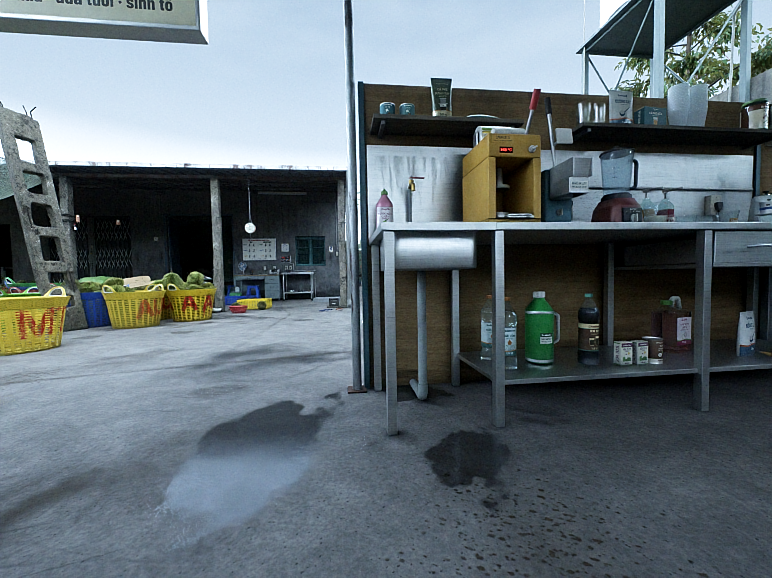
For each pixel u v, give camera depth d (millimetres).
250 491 922
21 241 8918
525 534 747
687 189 1934
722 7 3678
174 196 9336
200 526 794
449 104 1645
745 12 3465
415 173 1753
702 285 1373
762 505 826
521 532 755
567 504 844
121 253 9279
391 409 1227
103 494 922
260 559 697
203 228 14254
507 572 655
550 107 1708
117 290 4252
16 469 1056
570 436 1197
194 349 2865
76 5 1470
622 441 1154
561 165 1555
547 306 1504
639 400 1521
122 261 9297
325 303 7922
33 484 974
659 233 1457
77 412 1514
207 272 12072
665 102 1920
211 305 5317
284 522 802
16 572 677
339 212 6497
